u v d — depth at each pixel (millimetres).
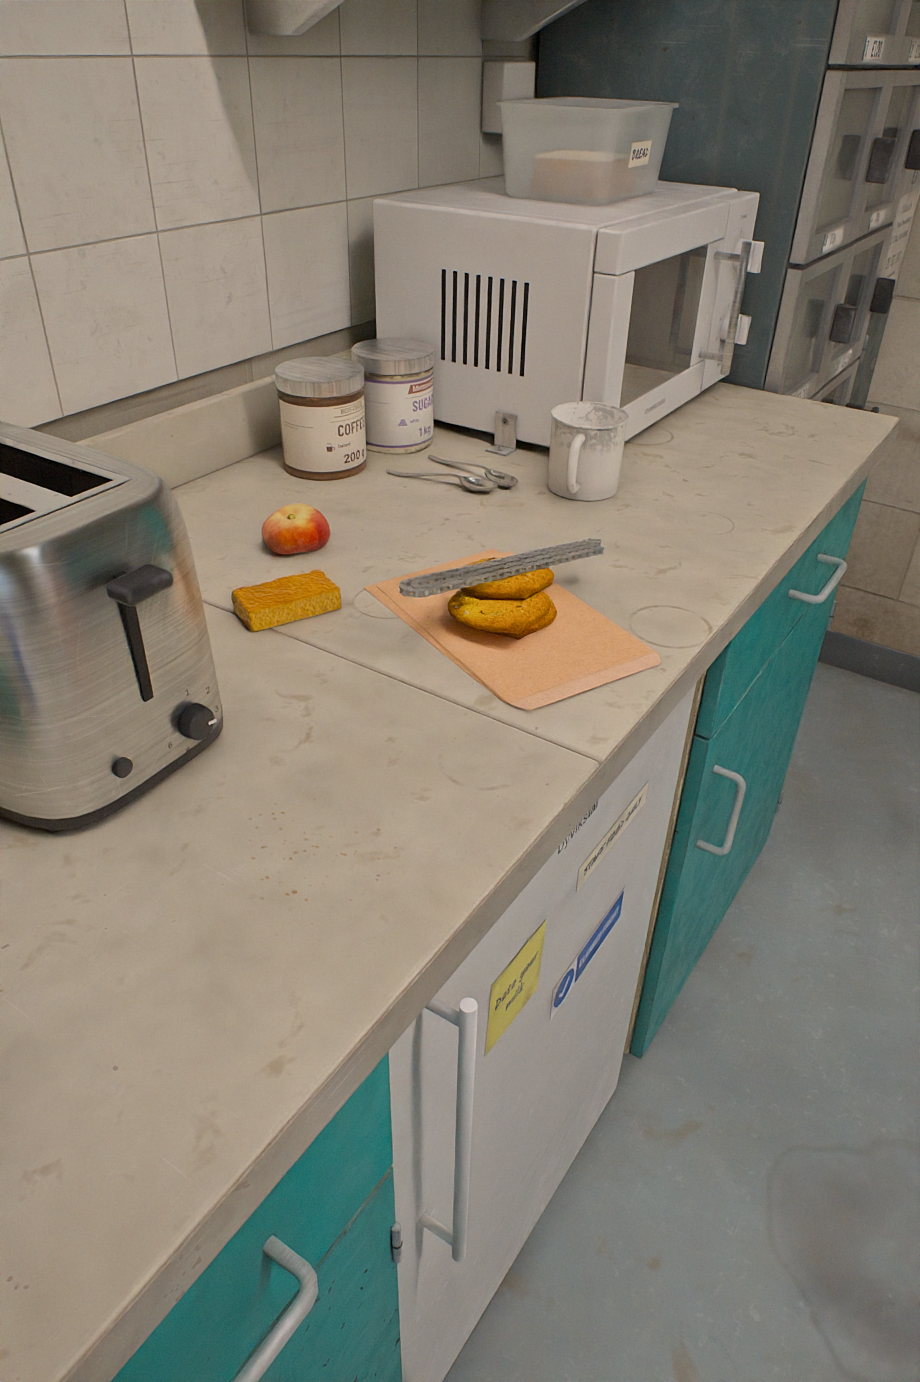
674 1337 1175
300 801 627
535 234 1020
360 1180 603
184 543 592
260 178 1037
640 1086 1461
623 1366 1147
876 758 2148
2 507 558
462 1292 1024
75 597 527
